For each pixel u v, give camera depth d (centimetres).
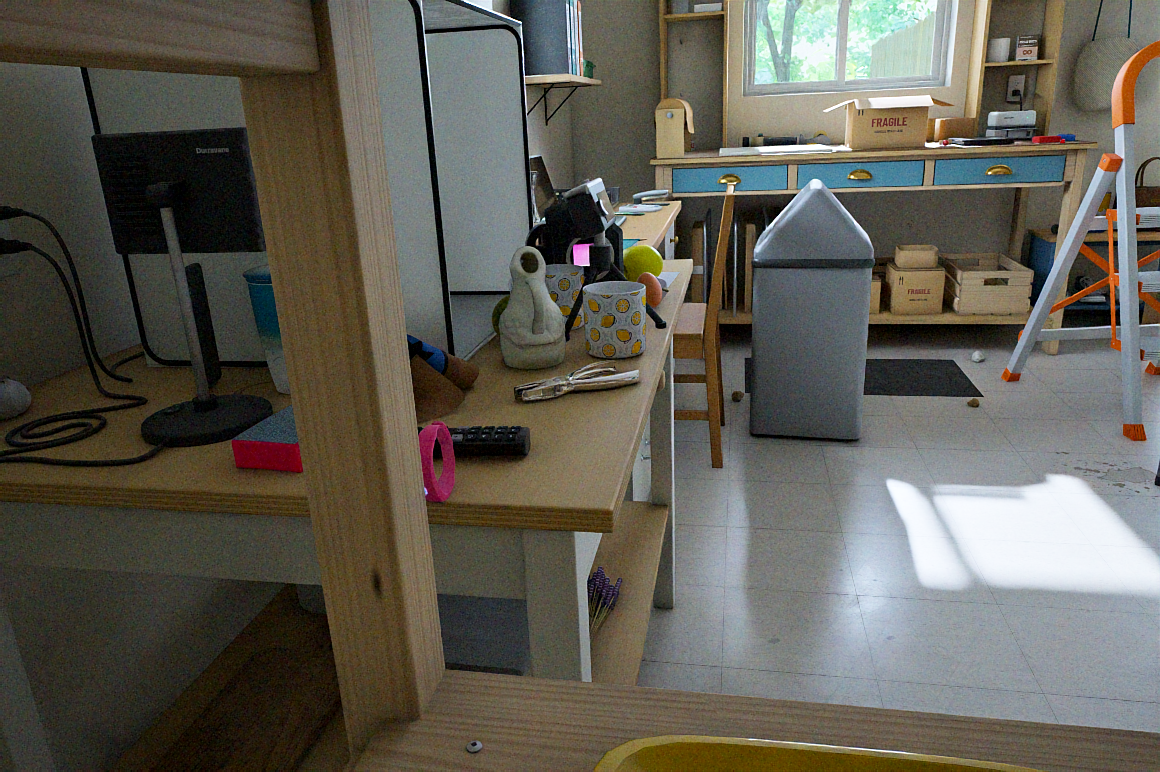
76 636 113.5
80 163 112.8
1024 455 260.8
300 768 111.4
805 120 417.9
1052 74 371.6
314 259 30.4
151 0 19.9
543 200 265.1
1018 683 160.0
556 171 405.0
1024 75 389.3
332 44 28.0
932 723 35.1
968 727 34.8
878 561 204.8
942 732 34.6
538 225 130.1
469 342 112.9
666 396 172.8
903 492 240.2
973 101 386.6
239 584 150.8
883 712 35.9
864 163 348.5
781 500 238.9
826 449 272.7
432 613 38.1
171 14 20.6
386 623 35.3
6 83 101.2
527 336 98.8
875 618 182.2
